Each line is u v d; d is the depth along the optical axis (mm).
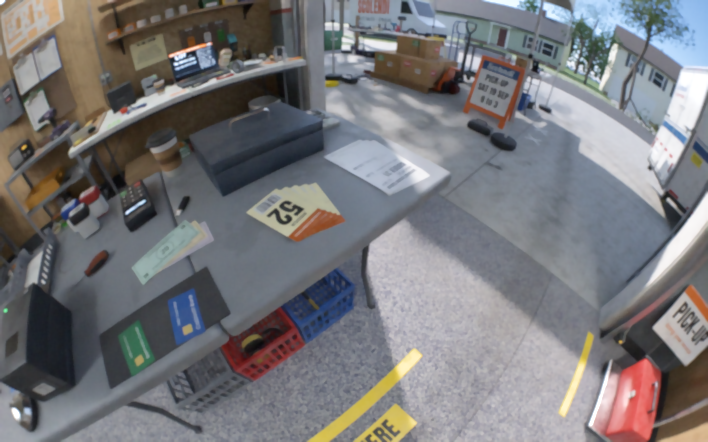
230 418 744
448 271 1261
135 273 373
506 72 2338
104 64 1112
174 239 432
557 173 2035
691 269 367
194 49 1423
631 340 749
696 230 365
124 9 948
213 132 572
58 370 174
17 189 876
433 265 1289
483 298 1141
